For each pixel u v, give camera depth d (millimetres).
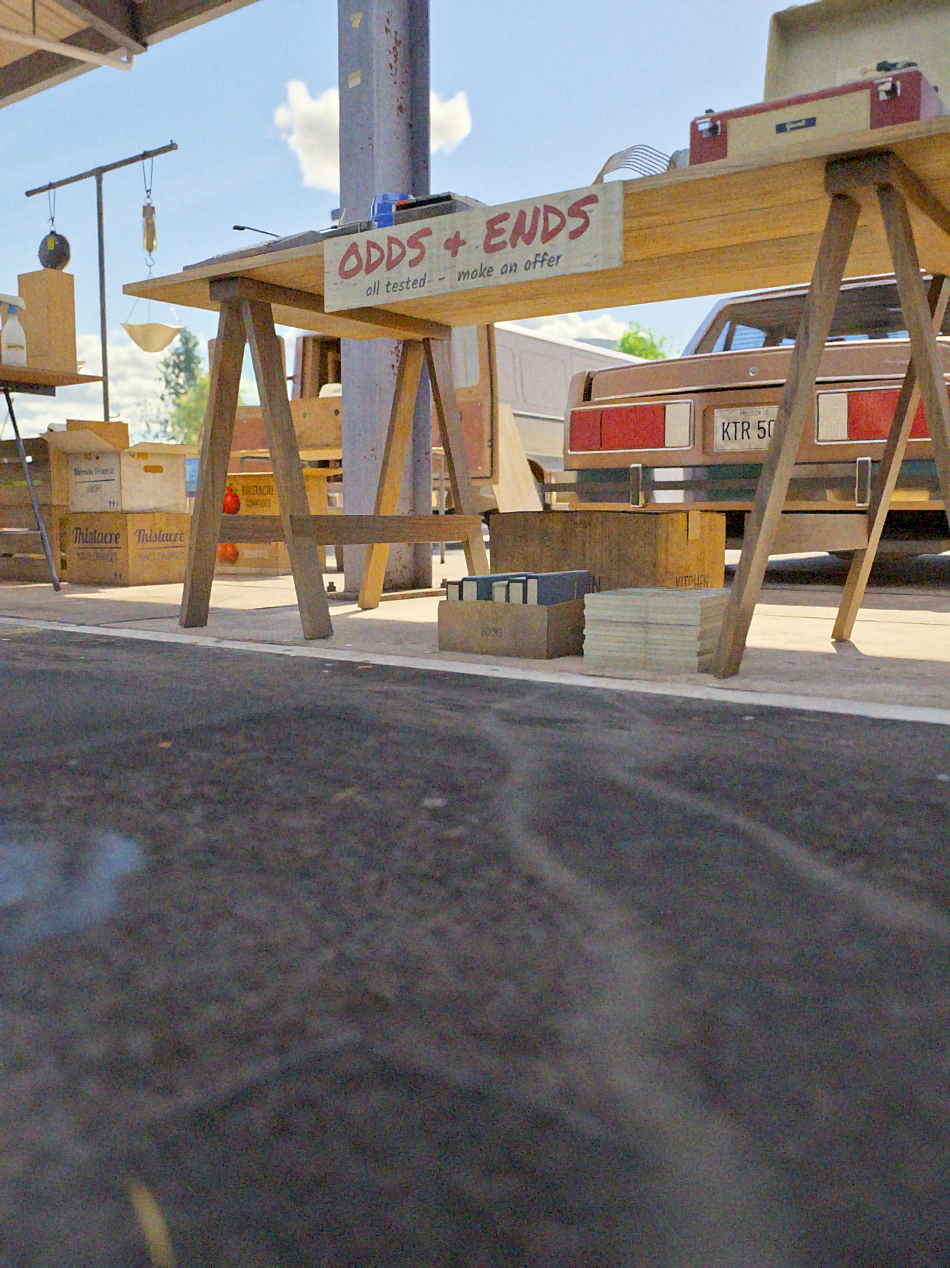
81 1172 404
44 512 4038
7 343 3425
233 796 955
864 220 1601
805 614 2746
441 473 5595
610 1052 497
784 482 1607
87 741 1187
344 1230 372
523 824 869
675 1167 408
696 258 2009
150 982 572
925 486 3406
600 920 661
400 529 2438
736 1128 434
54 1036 511
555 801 939
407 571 3435
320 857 784
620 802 936
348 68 3111
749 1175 403
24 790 975
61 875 743
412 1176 403
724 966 593
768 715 1345
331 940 630
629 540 2120
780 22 1859
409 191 3322
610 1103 454
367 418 3187
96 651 1987
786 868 759
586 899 698
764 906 684
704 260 2024
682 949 617
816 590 3656
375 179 3096
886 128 1381
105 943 624
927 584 3984
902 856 784
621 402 4098
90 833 842
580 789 981
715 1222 376
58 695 1493
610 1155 416
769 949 616
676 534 2141
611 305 2460
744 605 1628
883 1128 434
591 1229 372
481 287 1764
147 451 3864
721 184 1558
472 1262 356
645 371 4038
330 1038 511
